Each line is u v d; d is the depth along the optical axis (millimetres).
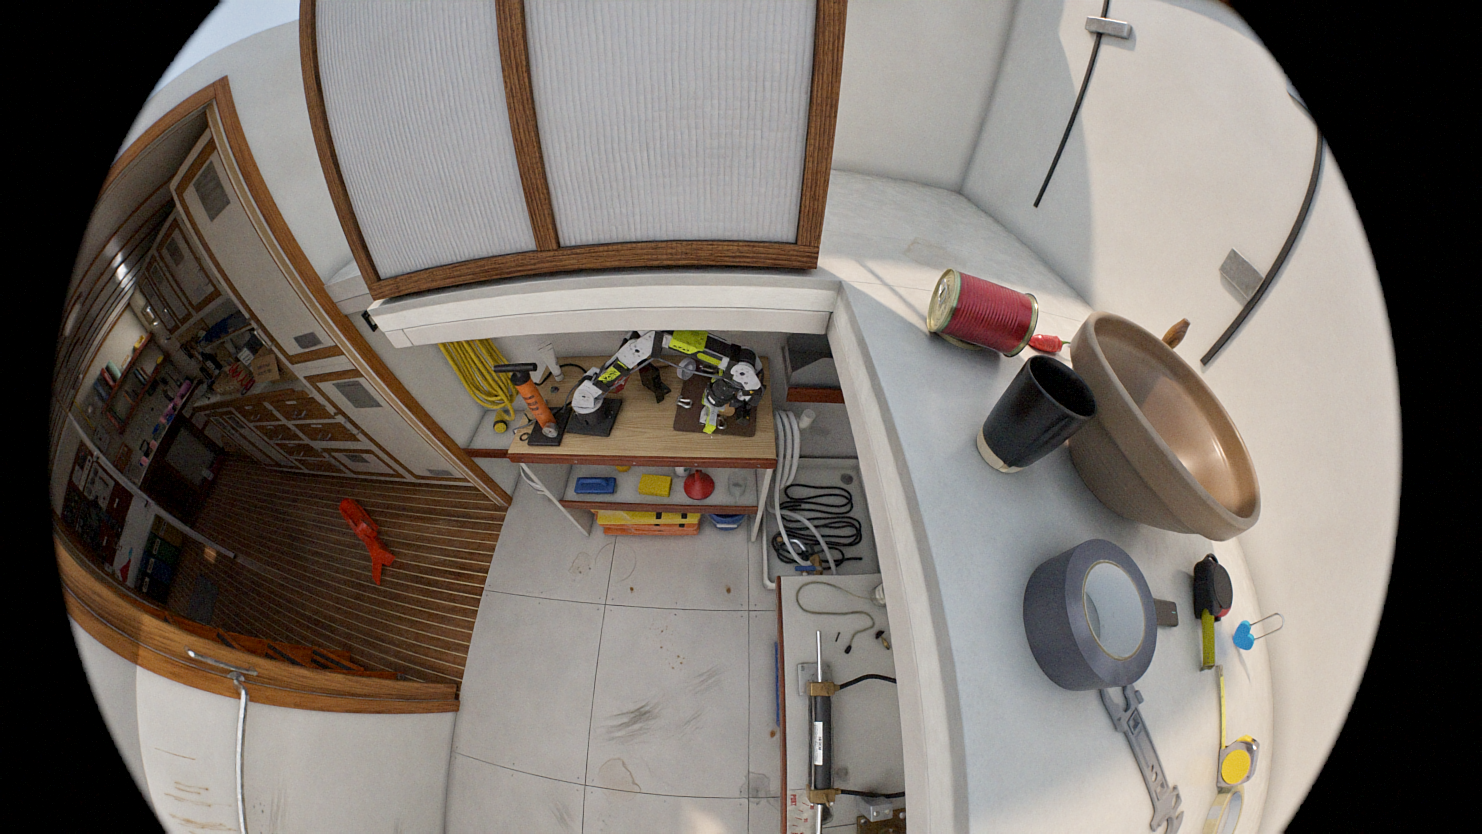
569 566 1518
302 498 1625
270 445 1380
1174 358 255
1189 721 135
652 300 534
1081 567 198
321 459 1501
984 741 176
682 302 538
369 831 491
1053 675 190
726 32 272
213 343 1014
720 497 1337
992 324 354
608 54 286
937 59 608
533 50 268
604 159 385
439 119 309
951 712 201
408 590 1388
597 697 1211
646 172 401
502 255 470
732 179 409
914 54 611
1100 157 406
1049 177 562
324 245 589
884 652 939
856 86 720
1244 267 182
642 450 988
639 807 978
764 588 1483
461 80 276
